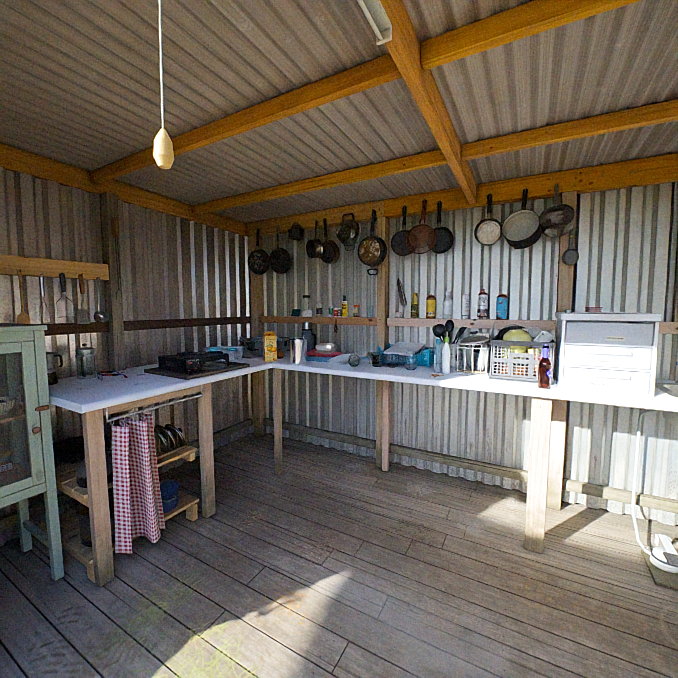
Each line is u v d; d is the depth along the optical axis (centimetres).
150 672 120.5
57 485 172.5
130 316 242.2
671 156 179.7
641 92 132.7
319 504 227.2
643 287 198.7
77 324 207.4
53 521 159.9
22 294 179.8
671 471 196.0
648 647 127.8
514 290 230.4
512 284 230.7
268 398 349.4
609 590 155.0
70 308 209.7
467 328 249.5
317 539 192.6
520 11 95.2
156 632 136.0
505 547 184.8
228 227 314.0
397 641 132.5
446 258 252.4
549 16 91.9
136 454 170.3
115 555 179.0
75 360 213.1
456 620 141.4
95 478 154.9
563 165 198.8
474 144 172.3
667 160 180.7
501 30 97.9
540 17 93.0
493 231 221.7
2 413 143.7
